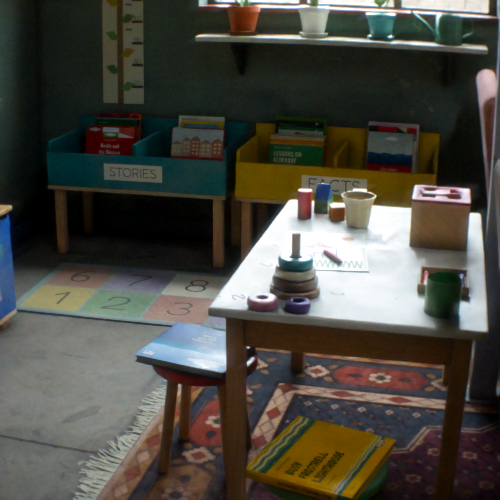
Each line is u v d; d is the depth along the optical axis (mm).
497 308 2412
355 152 3732
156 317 3127
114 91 3941
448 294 1734
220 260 3653
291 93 3757
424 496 2043
